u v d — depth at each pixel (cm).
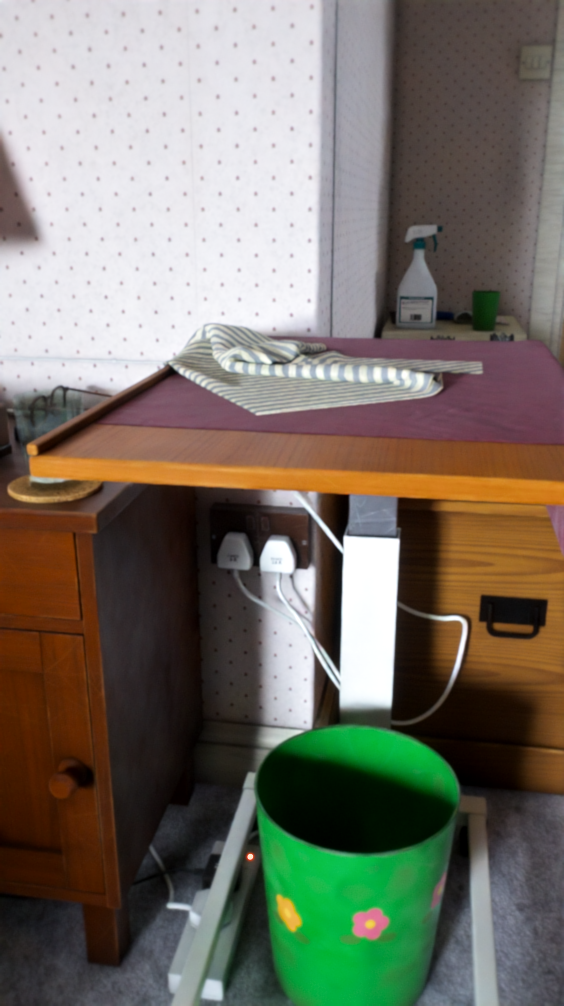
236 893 115.5
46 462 57.2
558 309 262.0
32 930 113.7
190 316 119.4
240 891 115.8
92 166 115.0
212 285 117.5
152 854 126.8
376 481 53.7
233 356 83.8
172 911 116.8
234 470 55.1
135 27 108.6
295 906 95.6
